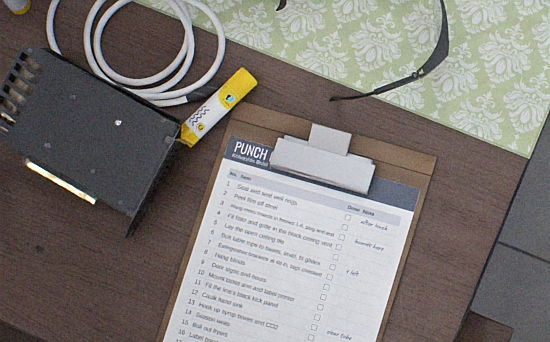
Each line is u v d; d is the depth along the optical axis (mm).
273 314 1510
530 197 2276
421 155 1553
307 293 1515
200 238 1532
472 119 1565
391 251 1525
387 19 1596
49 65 1516
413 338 1505
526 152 1554
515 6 1598
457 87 1575
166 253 1532
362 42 1590
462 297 1515
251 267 1523
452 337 1504
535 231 2262
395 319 1510
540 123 1563
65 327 1513
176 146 1521
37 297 1521
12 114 1517
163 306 1517
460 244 1530
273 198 1542
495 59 1582
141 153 1504
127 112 1507
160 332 1507
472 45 1587
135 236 1537
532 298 2235
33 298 1521
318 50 1588
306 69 1583
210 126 1552
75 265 1530
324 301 1513
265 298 1514
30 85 1517
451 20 1595
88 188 1508
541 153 2295
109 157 1507
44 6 1608
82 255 1533
